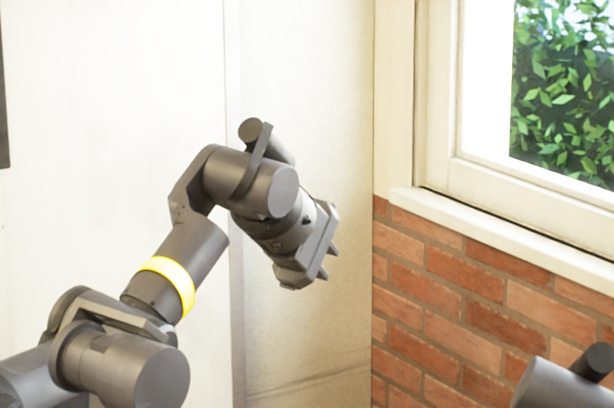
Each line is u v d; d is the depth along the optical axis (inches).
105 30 85.67
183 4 88.06
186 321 94.00
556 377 56.69
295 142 97.98
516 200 90.64
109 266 89.85
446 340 97.81
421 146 97.96
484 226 89.94
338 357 104.77
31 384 54.63
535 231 88.87
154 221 90.80
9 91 83.34
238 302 95.77
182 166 90.90
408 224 99.59
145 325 46.04
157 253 62.84
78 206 87.64
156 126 89.18
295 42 95.96
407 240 99.96
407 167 98.36
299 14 95.58
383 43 98.40
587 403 56.33
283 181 64.18
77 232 88.04
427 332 99.61
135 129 88.43
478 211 92.98
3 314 86.71
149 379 44.66
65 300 60.21
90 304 47.61
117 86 87.03
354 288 103.97
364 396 107.07
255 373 101.05
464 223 91.47
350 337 104.91
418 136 97.60
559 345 87.49
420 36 95.57
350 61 98.77
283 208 64.76
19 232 85.93
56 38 84.10
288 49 95.80
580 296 85.10
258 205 63.96
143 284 61.60
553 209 87.68
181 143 90.45
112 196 88.73
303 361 103.11
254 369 100.92
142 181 89.61
